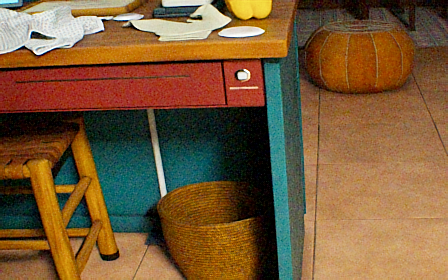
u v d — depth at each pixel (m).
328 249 1.775
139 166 1.838
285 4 1.373
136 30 1.213
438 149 2.359
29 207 1.939
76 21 1.259
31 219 1.940
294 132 1.498
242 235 1.489
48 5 1.486
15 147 1.450
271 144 1.202
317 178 2.201
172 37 1.114
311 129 2.620
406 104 2.833
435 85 3.061
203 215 1.696
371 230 1.855
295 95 1.585
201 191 1.672
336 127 2.625
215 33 1.145
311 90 3.090
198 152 1.801
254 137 1.764
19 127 1.570
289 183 1.289
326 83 3.025
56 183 1.891
